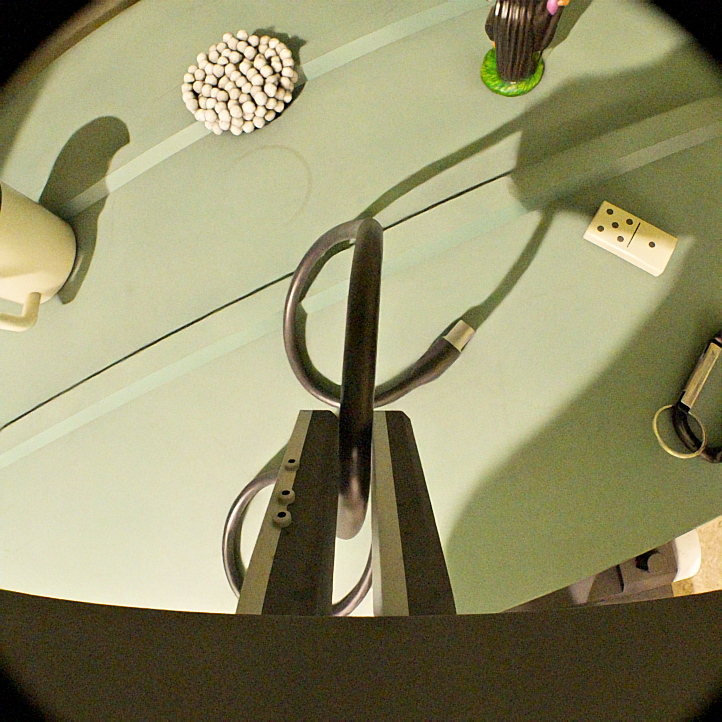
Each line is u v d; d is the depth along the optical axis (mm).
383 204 255
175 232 281
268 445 248
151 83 308
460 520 222
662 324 216
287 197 268
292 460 72
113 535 259
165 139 283
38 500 275
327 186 263
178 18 316
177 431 260
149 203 289
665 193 224
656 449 209
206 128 285
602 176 229
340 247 256
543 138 242
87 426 274
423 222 238
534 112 245
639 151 221
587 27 246
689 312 214
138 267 283
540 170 229
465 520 222
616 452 212
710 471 202
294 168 270
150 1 329
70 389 281
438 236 235
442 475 227
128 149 288
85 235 297
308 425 87
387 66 268
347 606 219
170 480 257
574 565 209
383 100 265
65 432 276
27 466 280
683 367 211
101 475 267
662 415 210
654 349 215
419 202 251
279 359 254
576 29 248
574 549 210
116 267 287
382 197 255
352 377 85
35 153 325
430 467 229
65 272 287
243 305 252
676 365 212
